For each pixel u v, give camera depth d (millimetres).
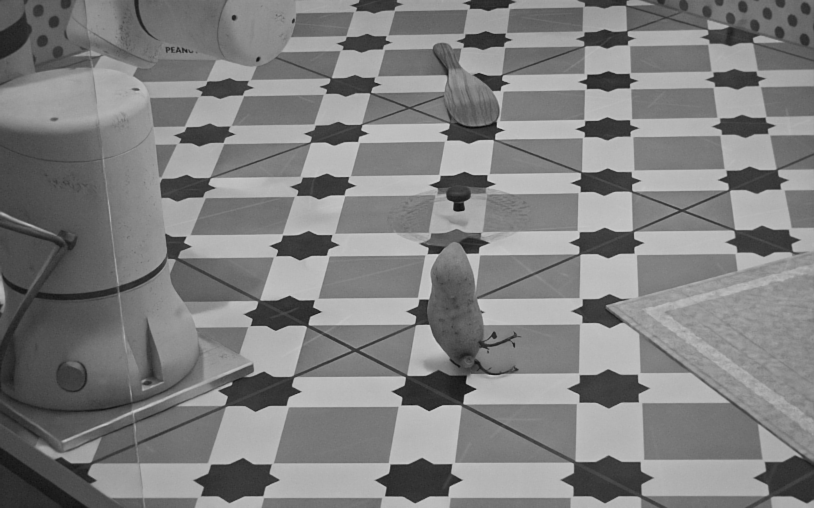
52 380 2030
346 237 2399
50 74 2056
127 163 1983
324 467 1947
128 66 2945
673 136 2621
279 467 1951
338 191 2518
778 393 2022
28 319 2037
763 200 2435
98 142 1956
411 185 2523
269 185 2544
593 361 2106
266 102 2794
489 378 2085
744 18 2947
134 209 2005
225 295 2280
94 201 1975
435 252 2352
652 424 1989
